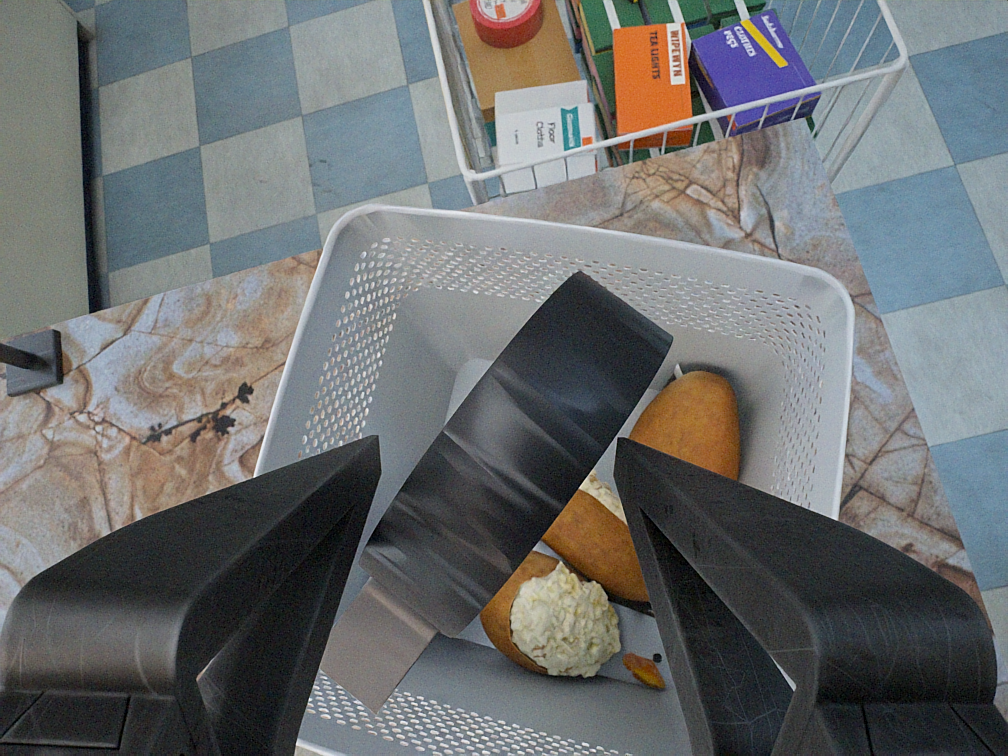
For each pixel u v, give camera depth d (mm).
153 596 71
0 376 712
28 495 677
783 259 612
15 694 69
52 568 75
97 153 1894
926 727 66
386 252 386
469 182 805
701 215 633
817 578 77
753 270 313
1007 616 1310
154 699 69
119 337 700
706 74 930
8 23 1621
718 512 98
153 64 1933
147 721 67
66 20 1861
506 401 119
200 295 695
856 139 893
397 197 1715
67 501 668
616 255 337
